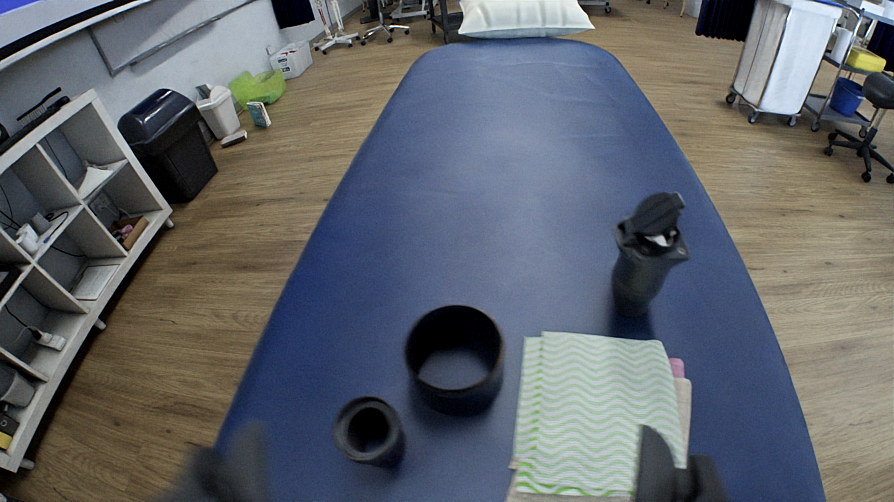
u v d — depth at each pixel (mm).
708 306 362
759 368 302
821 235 1202
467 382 344
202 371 1135
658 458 82
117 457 908
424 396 315
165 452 928
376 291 438
